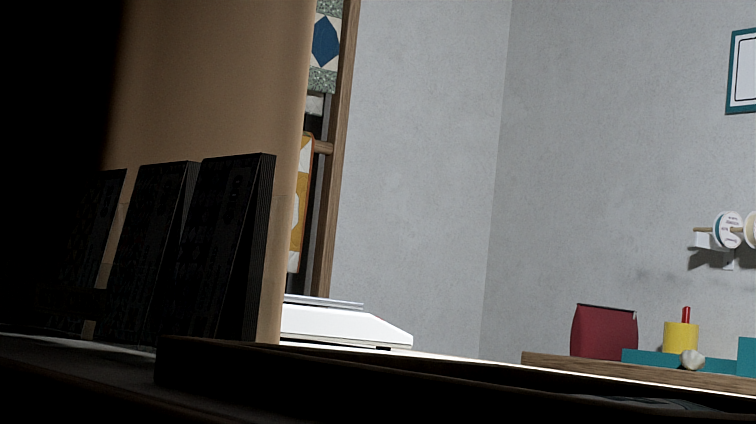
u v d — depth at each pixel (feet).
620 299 10.519
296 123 2.621
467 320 11.888
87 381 1.236
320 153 10.073
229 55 2.519
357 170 11.221
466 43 11.953
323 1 10.007
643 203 10.458
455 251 11.825
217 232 1.741
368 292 11.259
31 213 2.515
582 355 8.663
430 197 11.673
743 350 7.819
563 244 11.190
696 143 10.072
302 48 2.633
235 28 2.529
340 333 4.096
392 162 11.438
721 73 9.960
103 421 1.110
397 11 11.506
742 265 9.522
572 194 11.185
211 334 1.666
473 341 11.923
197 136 2.470
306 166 9.893
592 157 11.041
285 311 3.968
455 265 11.821
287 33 2.612
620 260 10.583
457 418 0.953
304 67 2.636
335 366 1.087
